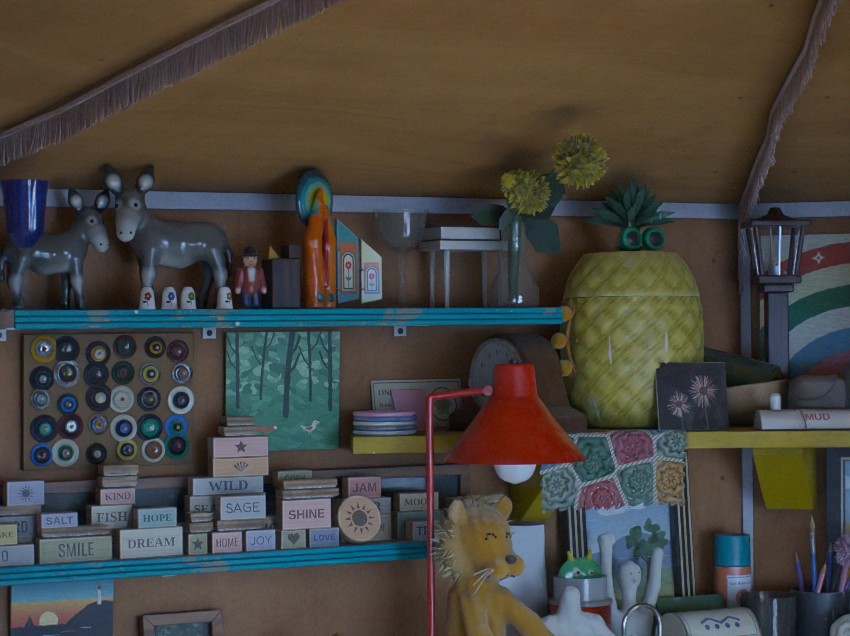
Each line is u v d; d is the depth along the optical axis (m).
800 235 2.806
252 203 2.602
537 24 2.213
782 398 2.732
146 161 2.443
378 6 2.109
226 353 2.578
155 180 2.510
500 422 2.451
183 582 2.561
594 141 2.438
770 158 2.638
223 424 2.538
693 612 2.691
